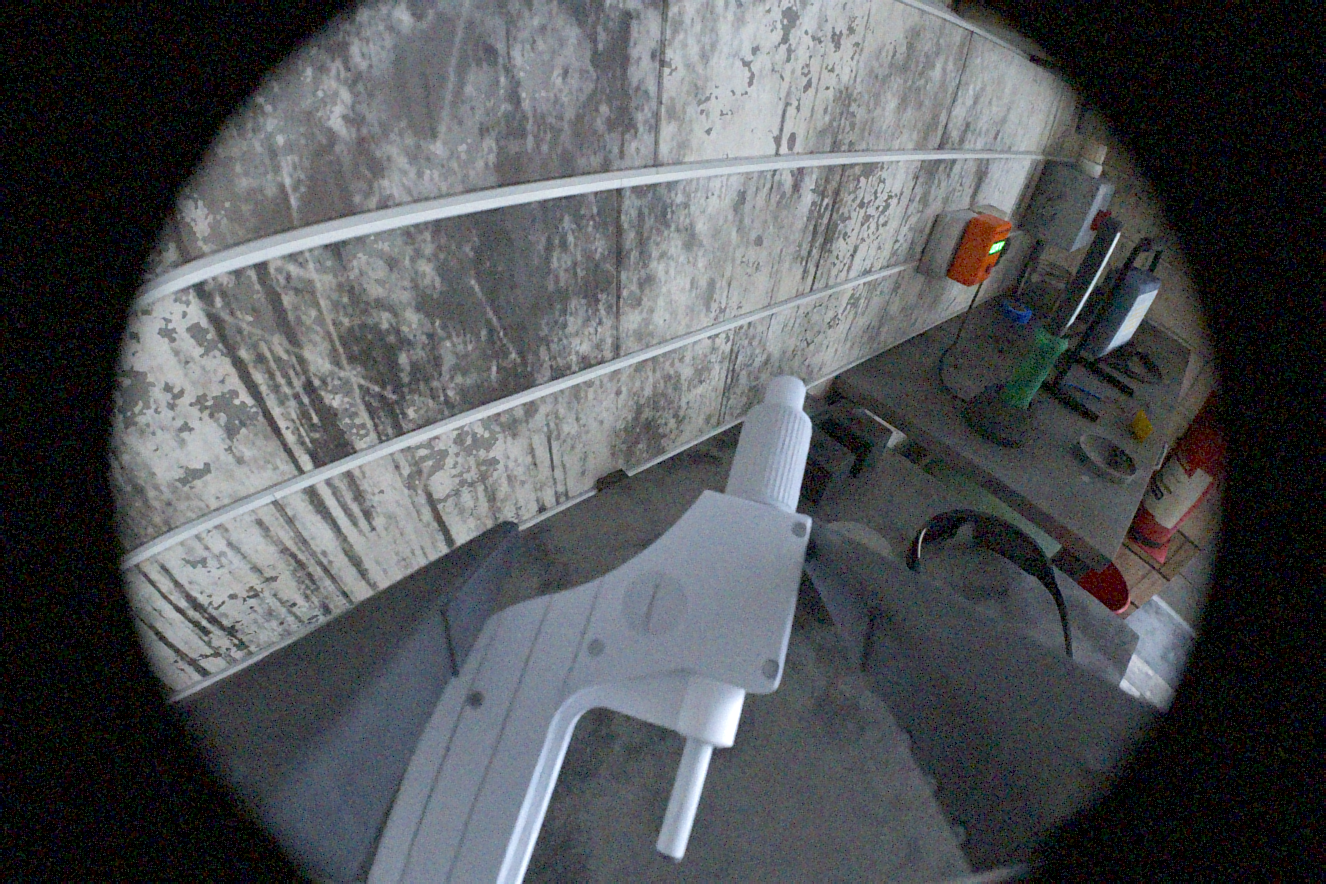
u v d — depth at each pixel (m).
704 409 0.524
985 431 0.593
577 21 0.227
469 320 0.298
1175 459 0.965
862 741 0.307
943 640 0.080
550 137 0.260
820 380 0.661
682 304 0.407
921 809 0.277
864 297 0.599
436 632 0.090
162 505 0.233
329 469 0.295
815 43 0.322
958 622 0.085
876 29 0.345
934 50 0.399
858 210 0.481
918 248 0.612
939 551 0.426
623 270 0.349
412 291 0.265
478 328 0.305
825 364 0.641
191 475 0.238
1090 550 0.484
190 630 0.285
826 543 0.126
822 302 0.544
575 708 0.119
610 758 0.292
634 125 0.285
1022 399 0.570
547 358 0.354
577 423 0.414
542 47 0.226
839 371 0.682
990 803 0.056
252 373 0.233
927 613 0.089
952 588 0.399
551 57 0.232
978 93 0.485
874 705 0.325
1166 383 0.768
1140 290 0.555
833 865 0.254
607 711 0.313
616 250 0.335
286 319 0.230
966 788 0.061
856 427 0.465
